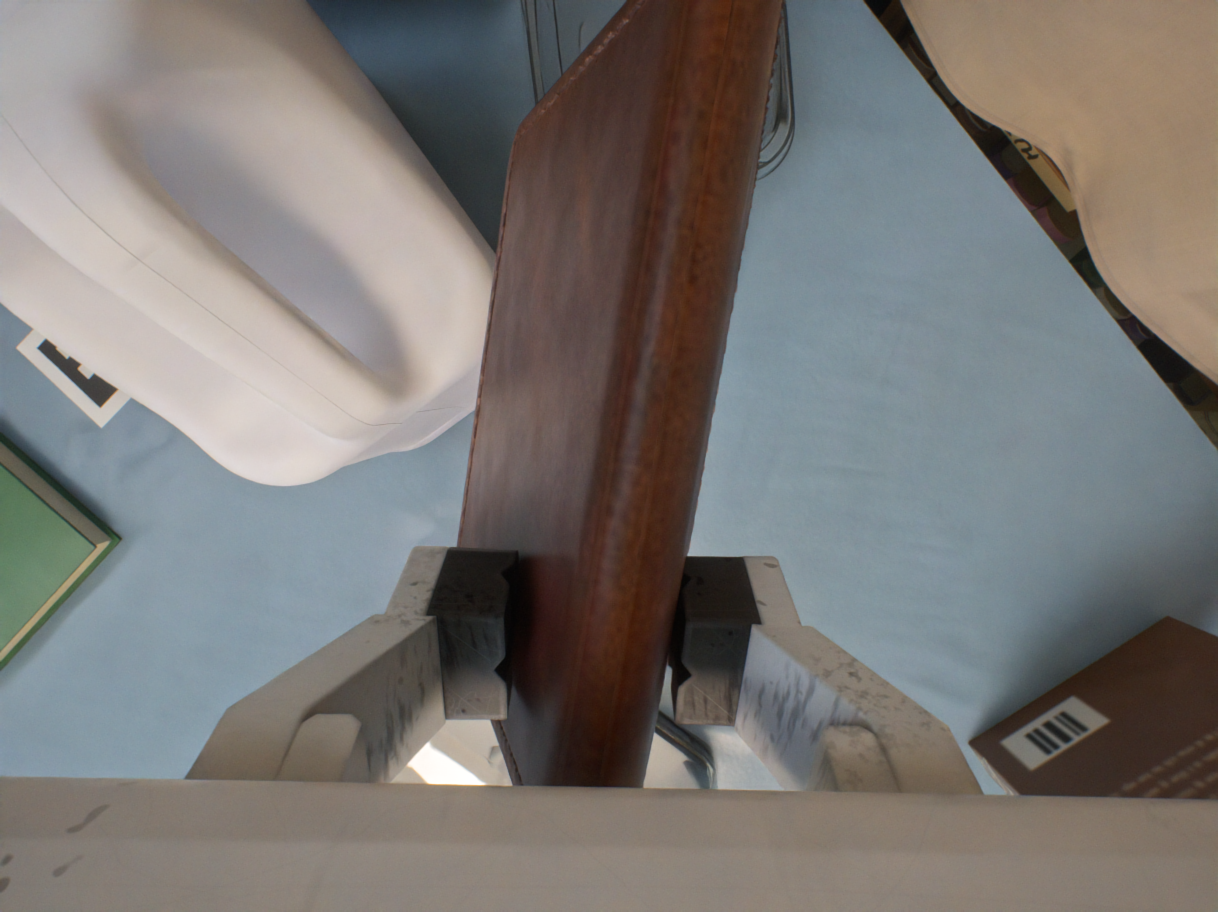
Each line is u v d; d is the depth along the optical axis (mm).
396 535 427
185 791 57
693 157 74
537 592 96
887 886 52
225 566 428
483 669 93
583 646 82
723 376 418
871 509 429
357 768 71
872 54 399
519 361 120
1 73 145
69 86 147
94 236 153
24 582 405
